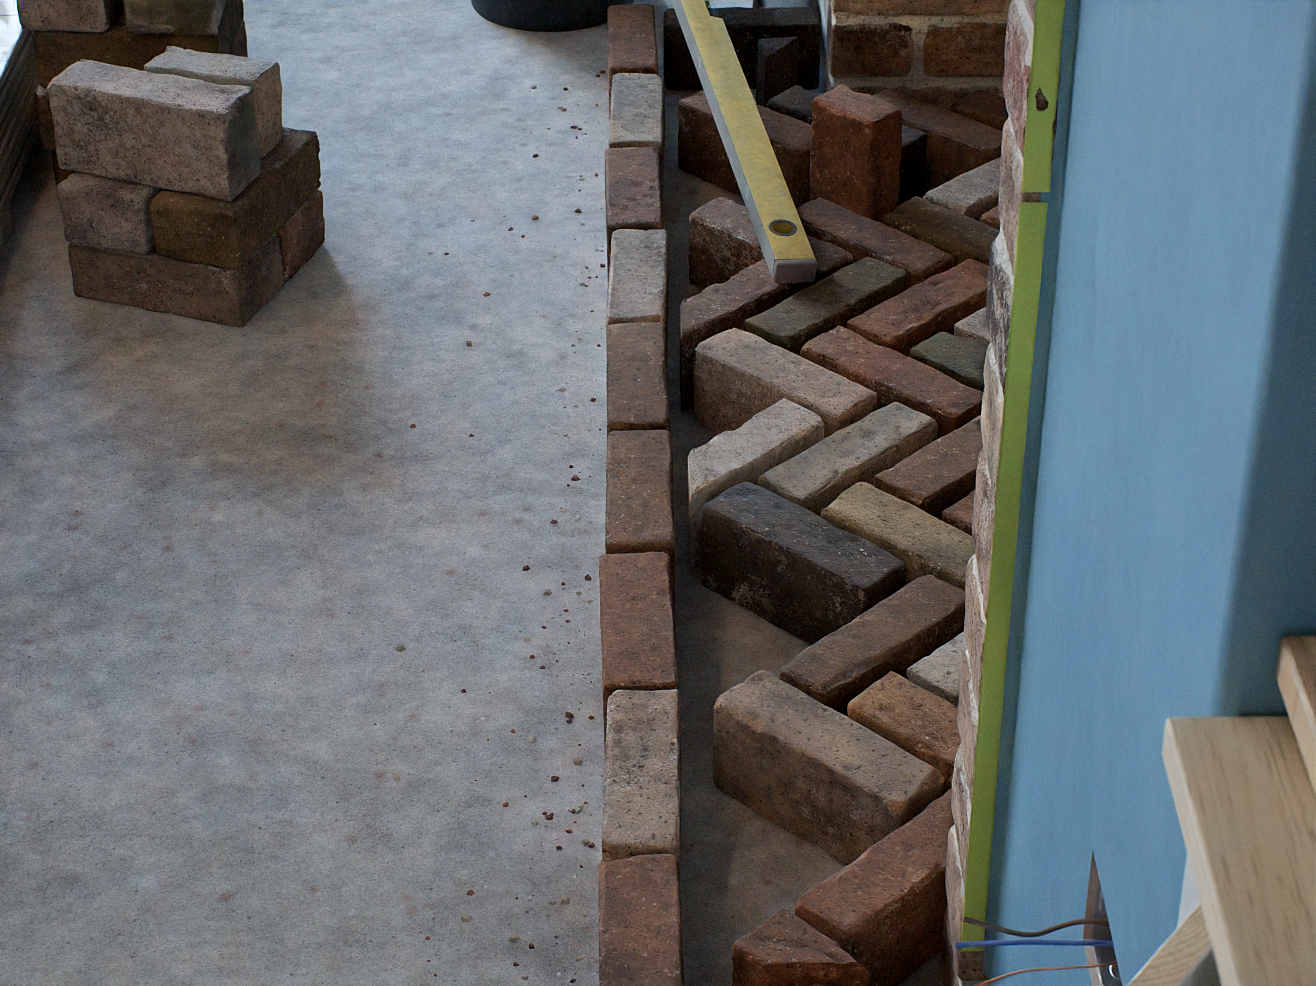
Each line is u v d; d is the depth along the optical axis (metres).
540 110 3.786
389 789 2.519
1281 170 1.144
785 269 3.102
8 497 2.948
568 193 3.566
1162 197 1.410
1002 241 1.895
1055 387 1.789
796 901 2.384
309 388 3.142
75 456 3.018
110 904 2.386
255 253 3.259
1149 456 1.452
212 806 2.500
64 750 2.571
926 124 3.496
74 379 3.162
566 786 2.521
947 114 3.520
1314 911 1.165
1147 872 1.466
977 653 2.020
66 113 3.213
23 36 3.539
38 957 2.329
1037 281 1.806
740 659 2.689
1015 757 1.999
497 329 3.258
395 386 3.144
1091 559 1.646
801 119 3.529
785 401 2.907
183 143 3.168
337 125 3.748
